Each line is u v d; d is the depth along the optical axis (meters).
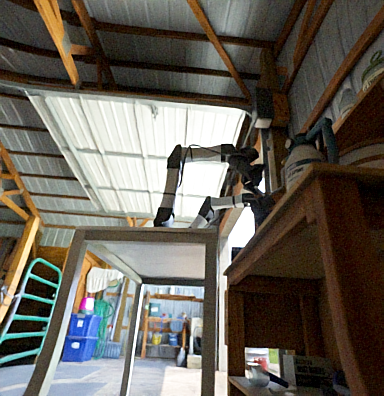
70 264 0.793
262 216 1.230
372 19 1.582
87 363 4.303
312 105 2.173
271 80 2.928
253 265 1.040
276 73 2.991
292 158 0.775
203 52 3.522
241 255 1.146
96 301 5.607
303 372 1.153
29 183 6.244
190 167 3.928
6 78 2.959
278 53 3.061
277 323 1.452
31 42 3.629
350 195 0.548
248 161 1.094
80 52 2.794
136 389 2.565
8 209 6.932
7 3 3.245
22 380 3.066
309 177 0.579
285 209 0.724
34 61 3.959
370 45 1.532
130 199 4.985
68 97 2.835
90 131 3.359
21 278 6.448
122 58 3.738
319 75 2.050
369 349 0.418
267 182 2.388
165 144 3.483
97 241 0.833
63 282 0.769
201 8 2.765
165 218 1.003
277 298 1.514
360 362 0.409
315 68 2.137
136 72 4.012
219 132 3.214
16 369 3.829
